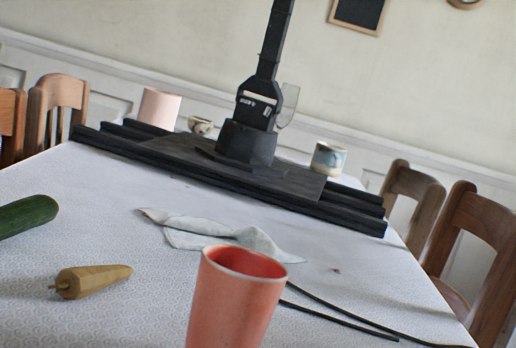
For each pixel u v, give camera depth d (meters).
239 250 0.629
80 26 2.792
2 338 0.558
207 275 0.569
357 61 2.808
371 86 2.826
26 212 0.781
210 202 1.220
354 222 1.333
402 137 2.862
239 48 2.802
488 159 2.876
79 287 0.651
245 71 2.819
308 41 2.795
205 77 2.825
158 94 1.830
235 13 2.777
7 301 0.624
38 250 0.766
